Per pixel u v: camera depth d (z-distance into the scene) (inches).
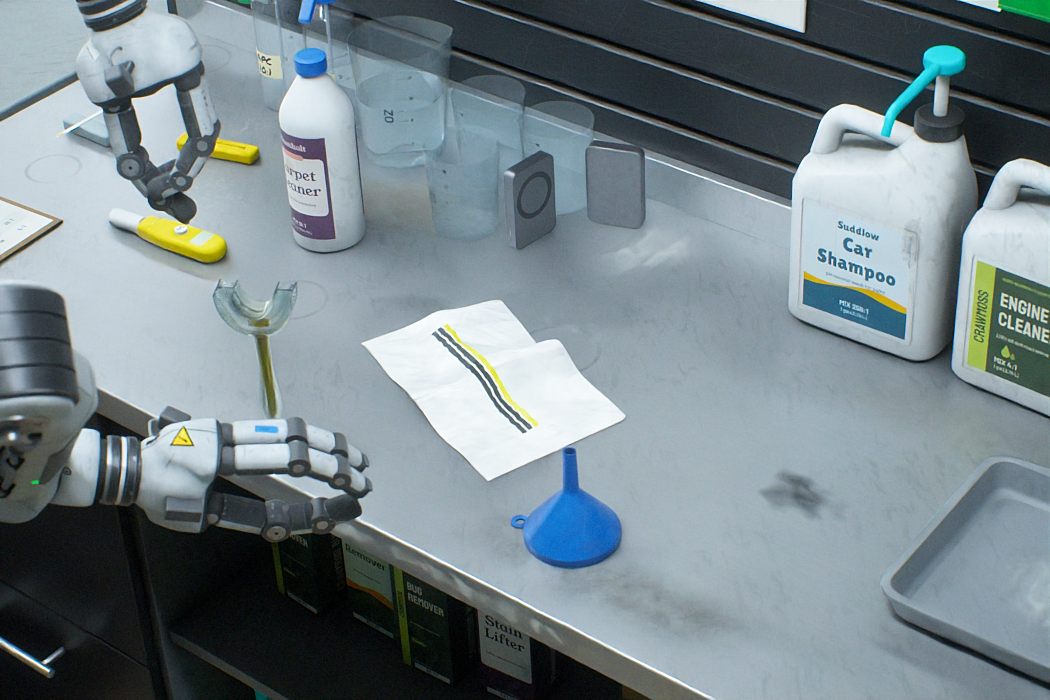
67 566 99.29
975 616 73.25
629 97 95.09
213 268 93.09
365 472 81.08
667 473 80.39
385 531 78.21
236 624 98.87
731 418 83.02
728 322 88.35
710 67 91.20
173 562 97.42
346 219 93.04
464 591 76.62
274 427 72.80
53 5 116.68
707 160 93.97
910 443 81.35
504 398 84.19
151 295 91.52
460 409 83.53
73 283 92.50
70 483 71.09
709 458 81.04
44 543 99.63
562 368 85.30
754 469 80.37
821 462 80.60
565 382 85.09
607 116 96.54
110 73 72.94
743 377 85.19
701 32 90.56
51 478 68.18
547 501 77.01
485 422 83.20
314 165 91.03
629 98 95.12
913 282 83.17
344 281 91.88
